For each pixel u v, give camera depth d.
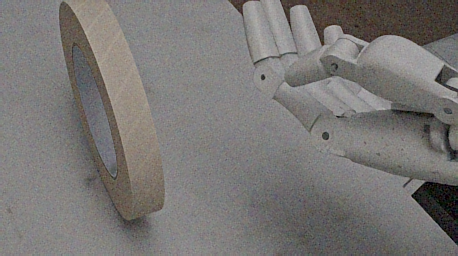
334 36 0.609
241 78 0.769
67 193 0.709
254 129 0.743
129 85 0.608
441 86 0.479
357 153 0.528
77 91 0.705
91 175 0.718
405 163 0.514
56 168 0.720
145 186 0.627
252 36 0.563
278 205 0.707
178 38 0.789
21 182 0.713
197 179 0.718
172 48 0.783
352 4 1.871
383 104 0.595
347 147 0.531
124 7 0.806
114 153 0.696
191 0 0.811
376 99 0.597
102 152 0.696
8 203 0.704
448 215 1.065
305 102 0.548
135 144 0.611
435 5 1.874
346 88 0.587
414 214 0.705
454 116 0.483
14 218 0.697
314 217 0.702
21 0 0.808
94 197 0.708
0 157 0.725
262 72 0.560
